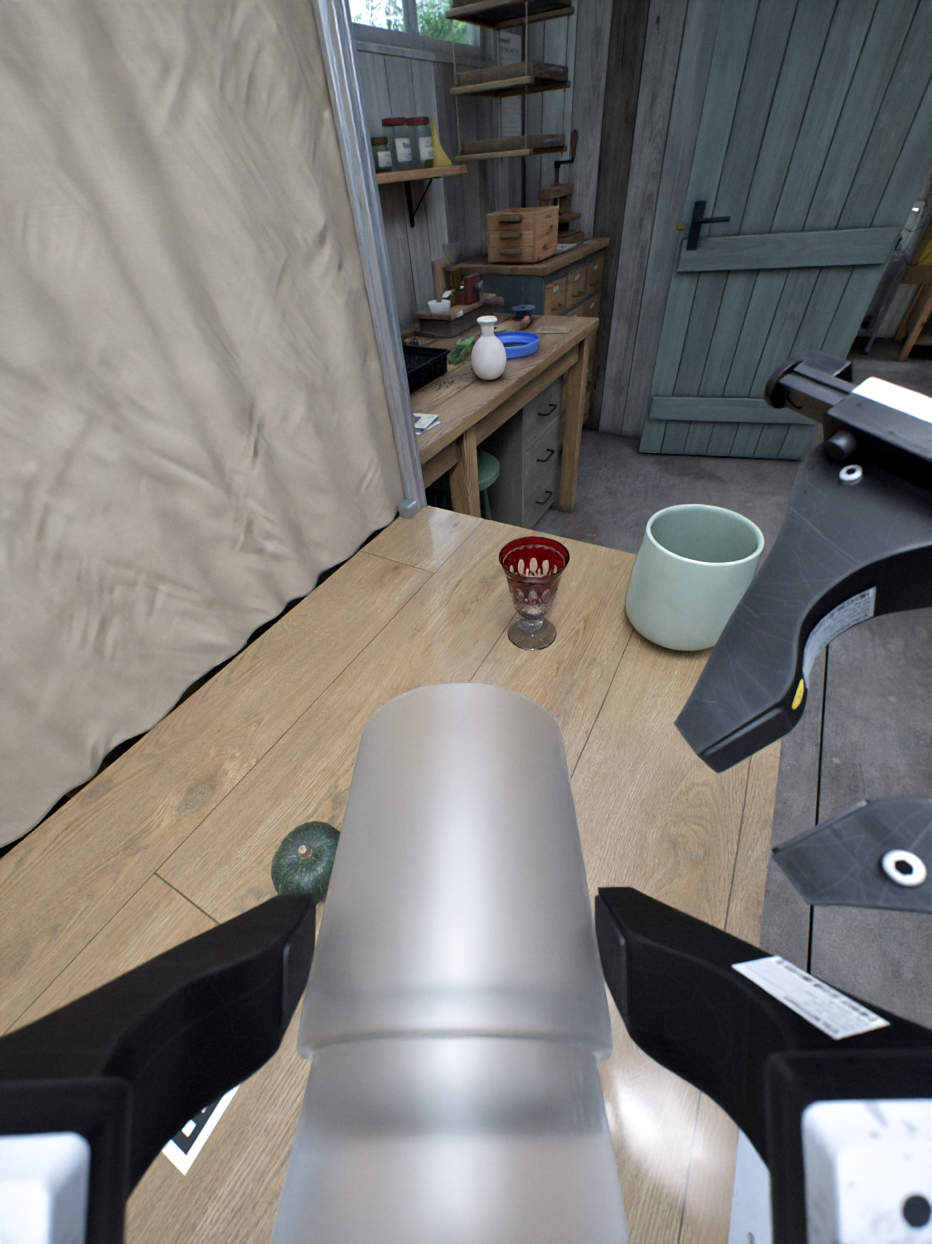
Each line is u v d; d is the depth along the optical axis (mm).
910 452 89
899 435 91
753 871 455
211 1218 327
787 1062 52
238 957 88
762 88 1678
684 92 1883
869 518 97
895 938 1006
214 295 551
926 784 1233
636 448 2701
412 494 943
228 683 670
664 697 604
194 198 502
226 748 593
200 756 587
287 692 651
